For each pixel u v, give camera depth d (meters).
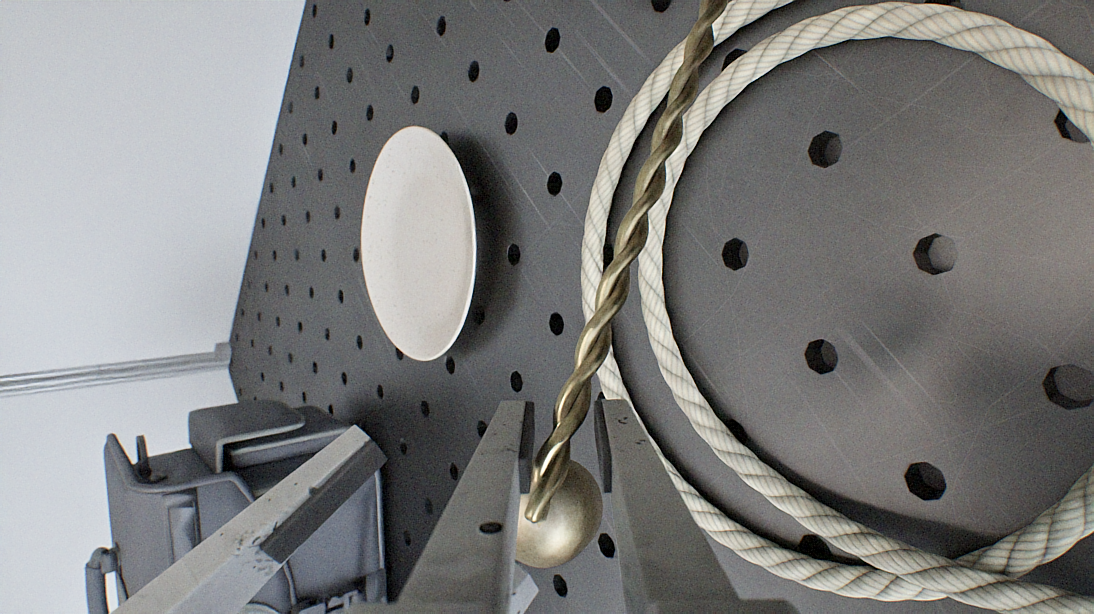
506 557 0.102
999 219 0.183
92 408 0.779
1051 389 0.181
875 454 0.215
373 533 0.507
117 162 0.614
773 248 0.240
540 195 0.343
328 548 0.479
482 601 0.080
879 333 0.212
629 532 0.098
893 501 0.212
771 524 0.248
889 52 0.203
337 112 0.543
